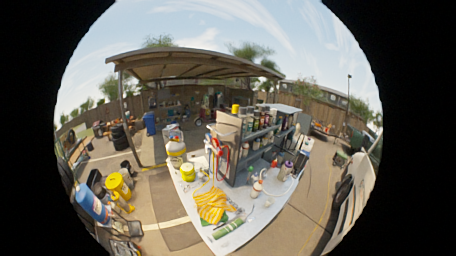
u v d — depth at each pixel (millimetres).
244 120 742
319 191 1311
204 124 5295
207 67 3829
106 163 1862
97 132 3308
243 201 777
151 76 4261
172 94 5602
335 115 3918
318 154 2631
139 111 4930
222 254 324
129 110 4517
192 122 5565
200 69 4252
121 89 1379
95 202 304
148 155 2686
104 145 2707
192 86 6313
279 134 1186
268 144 1147
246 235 466
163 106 5497
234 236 469
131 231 618
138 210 1091
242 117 730
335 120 3979
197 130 4567
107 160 1995
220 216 599
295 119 1986
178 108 6331
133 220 828
